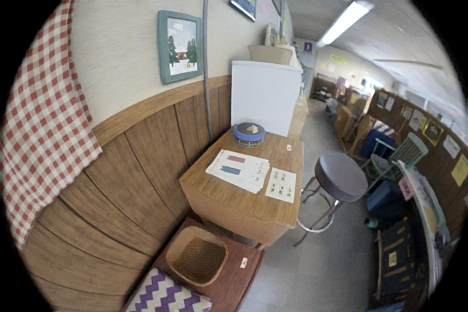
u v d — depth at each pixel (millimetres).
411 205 614
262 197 418
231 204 398
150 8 140
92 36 72
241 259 508
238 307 329
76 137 108
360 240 826
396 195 734
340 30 1501
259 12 633
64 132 84
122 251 297
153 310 223
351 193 479
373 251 680
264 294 629
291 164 541
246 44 693
